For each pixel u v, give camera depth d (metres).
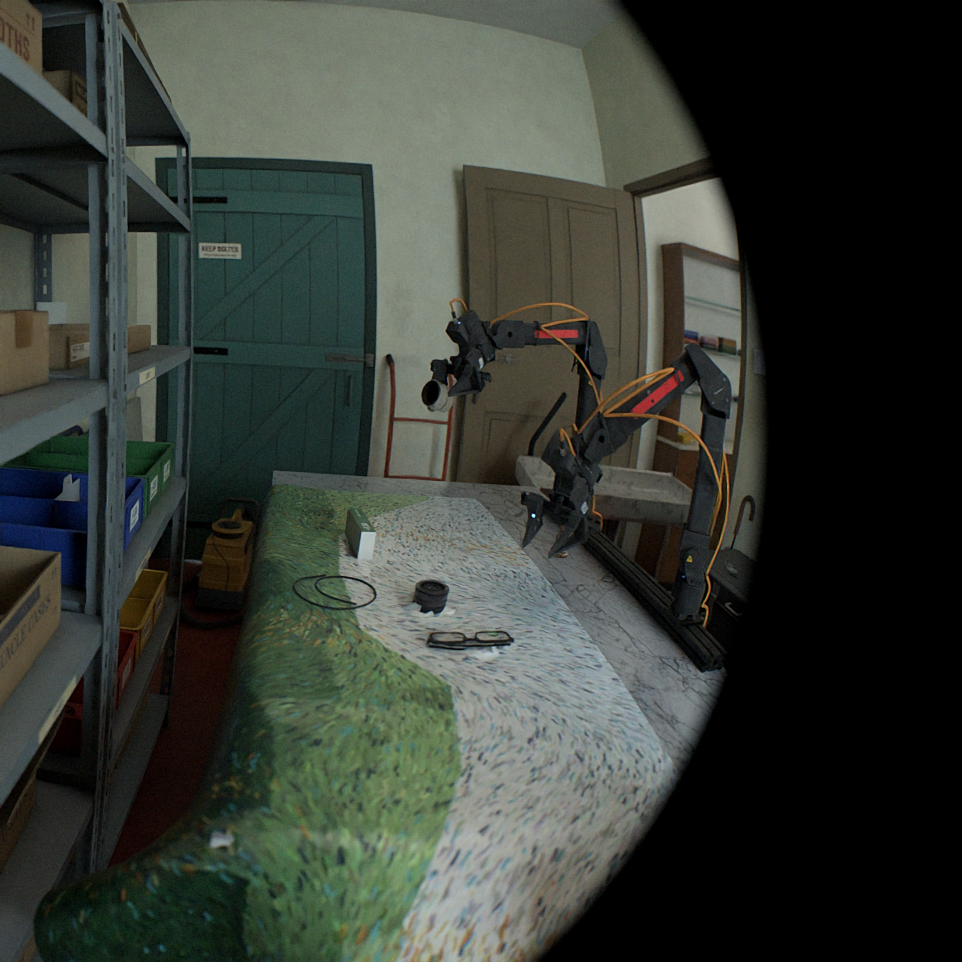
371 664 0.764
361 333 2.976
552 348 2.420
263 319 3.134
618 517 1.669
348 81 2.732
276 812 0.505
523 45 2.286
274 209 2.997
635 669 0.581
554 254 2.328
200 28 2.925
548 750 0.496
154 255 3.261
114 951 0.511
